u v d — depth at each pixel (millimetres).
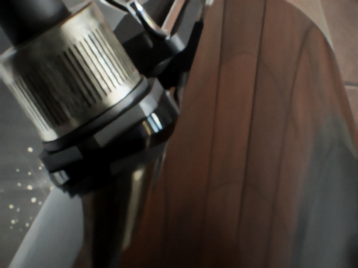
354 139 171
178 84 158
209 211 107
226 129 134
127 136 133
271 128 139
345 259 108
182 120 138
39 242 114
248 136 133
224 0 224
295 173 125
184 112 142
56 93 133
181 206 108
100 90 134
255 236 102
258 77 163
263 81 161
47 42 131
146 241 100
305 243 106
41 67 132
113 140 134
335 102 179
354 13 1391
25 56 132
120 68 137
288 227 108
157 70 174
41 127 138
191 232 101
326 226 114
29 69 132
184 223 103
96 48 135
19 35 135
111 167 127
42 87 133
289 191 118
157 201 110
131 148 131
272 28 203
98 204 114
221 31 192
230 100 147
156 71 174
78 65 133
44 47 131
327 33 262
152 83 142
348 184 137
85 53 133
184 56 176
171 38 171
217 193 112
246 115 141
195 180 115
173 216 105
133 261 95
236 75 161
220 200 110
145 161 124
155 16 184
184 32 177
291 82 168
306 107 158
